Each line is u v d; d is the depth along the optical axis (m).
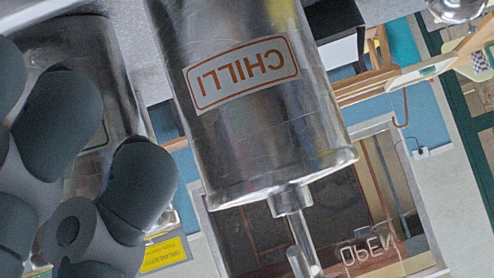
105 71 0.522
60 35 0.507
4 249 0.190
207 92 0.495
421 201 5.215
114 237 0.217
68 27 0.511
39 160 0.199
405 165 5.243
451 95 5.187
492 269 5.068
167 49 0.517
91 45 0.519
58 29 0.507
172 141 4.835
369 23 0.928
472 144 5.150
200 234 5.222
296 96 0.492
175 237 5.230
